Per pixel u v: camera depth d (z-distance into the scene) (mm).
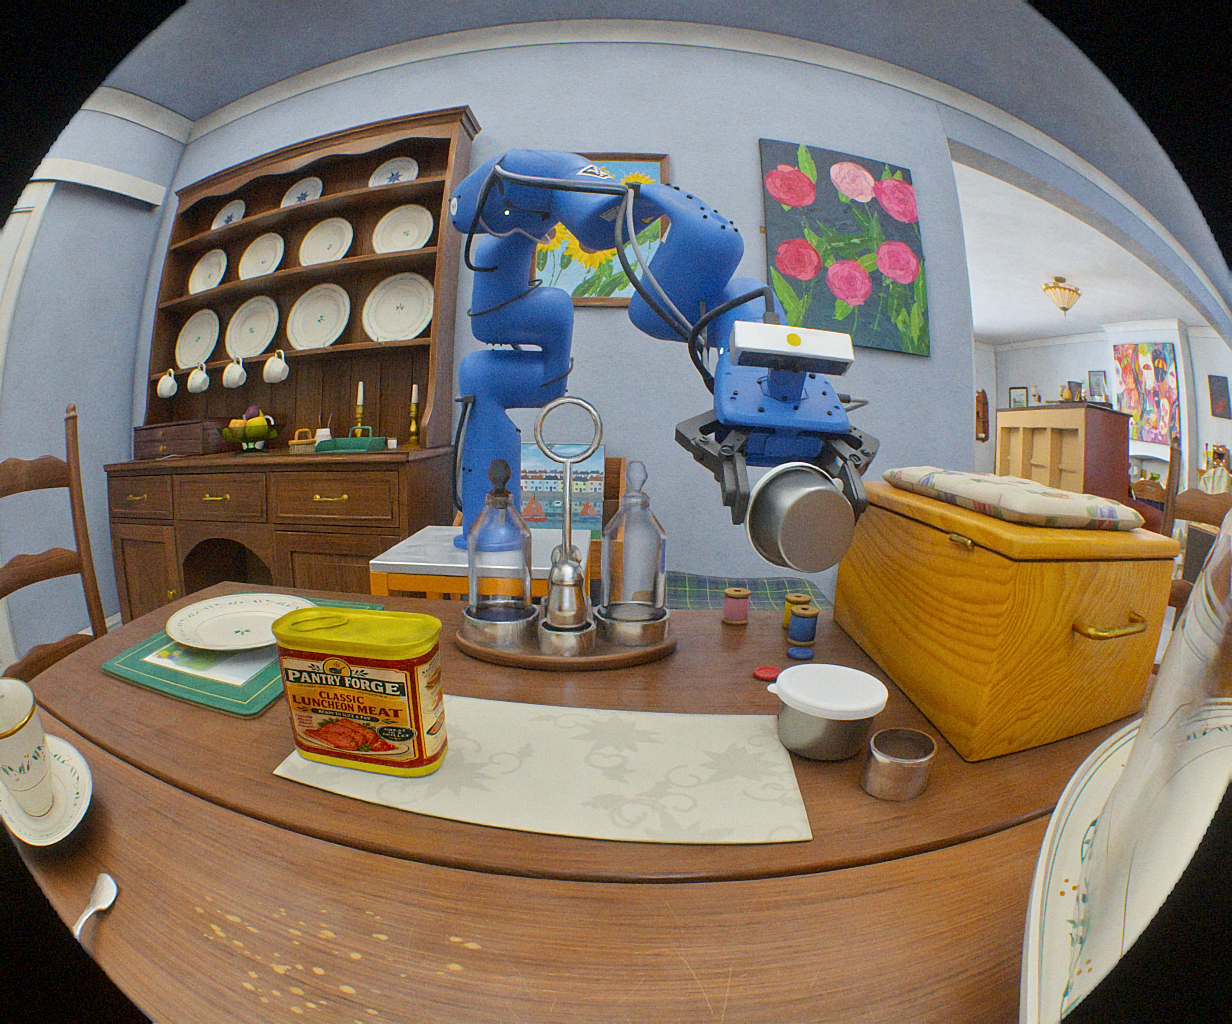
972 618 337
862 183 1747
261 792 273
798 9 1344
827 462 450
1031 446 2691
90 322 1536
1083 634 281
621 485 1791
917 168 1737
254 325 1870
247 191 1790
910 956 164
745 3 1381
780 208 1784
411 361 1898
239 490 1550
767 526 393
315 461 1517
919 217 1777
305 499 1547
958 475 479
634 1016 155
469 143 1740
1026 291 4370
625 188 531
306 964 155
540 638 507
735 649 551
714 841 270
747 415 432
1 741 110
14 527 1171
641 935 205
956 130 1679
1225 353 2091
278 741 334
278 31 1195
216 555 1822
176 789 247
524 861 255
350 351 1768
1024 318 5425
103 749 258
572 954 192
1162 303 2756
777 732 383
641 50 1704
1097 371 4986
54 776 180
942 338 1853
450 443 1939
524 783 322
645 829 282
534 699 441
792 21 1449
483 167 641
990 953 144
